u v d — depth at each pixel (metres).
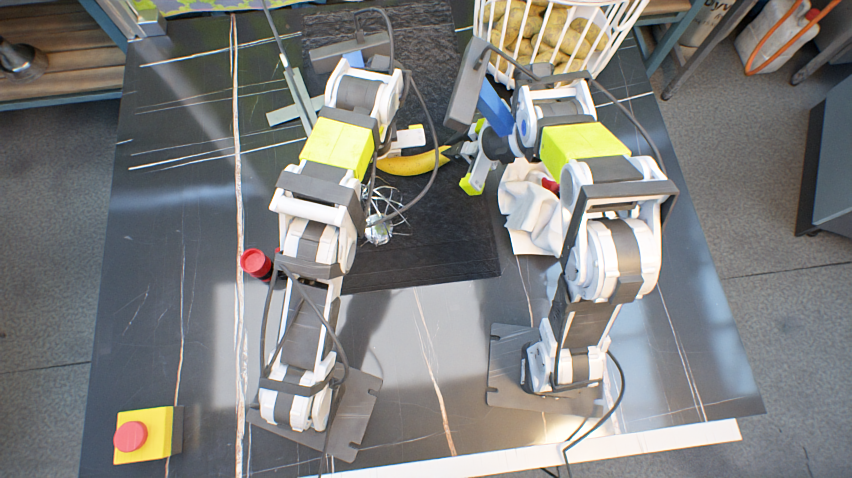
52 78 1.325
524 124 0.538
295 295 0.529
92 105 1.840
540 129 0.507
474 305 0.733
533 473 1.385
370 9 0.590
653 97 0.865
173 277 0.752
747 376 0.694
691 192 1.696
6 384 1.481
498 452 0.664
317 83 0.875
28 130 1.802
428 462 0.660
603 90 0.544
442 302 0.735
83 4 1.058
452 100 0.543
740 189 1.699
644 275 0.400
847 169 1.473
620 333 0.717
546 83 0.546
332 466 0.656
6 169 1.745
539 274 0.750
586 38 0.855
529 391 0.647
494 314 0.728
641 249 0.398
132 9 0.881
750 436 1.416
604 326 0.508
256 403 0.677
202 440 0.669
